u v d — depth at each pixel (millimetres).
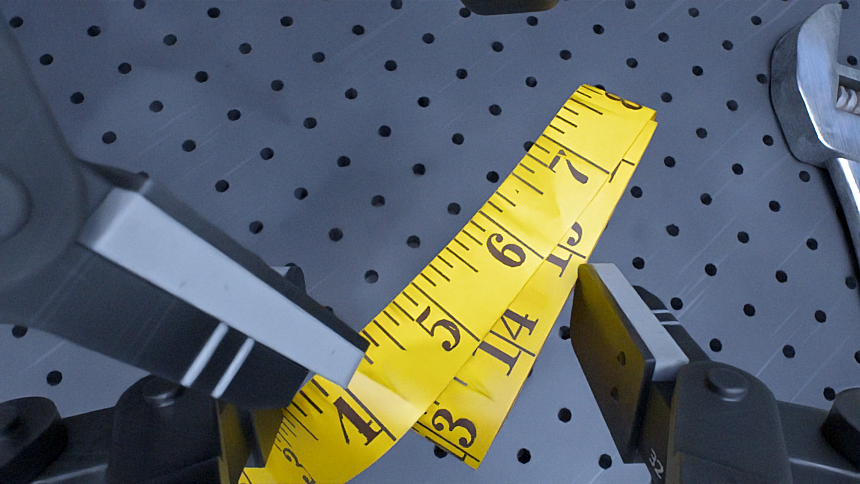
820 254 237
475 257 108
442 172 230
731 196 240
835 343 228
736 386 65
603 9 258
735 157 245
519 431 208
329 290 214
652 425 76
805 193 244
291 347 52
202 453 57
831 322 230
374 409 88
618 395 85
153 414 63
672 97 249
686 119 247
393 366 91
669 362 74
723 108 250
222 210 218
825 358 226
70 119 221
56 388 197
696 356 81
